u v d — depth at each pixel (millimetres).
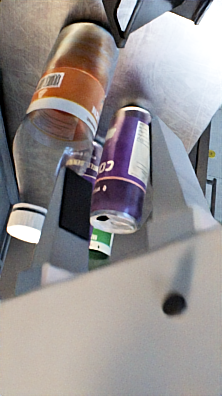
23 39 354
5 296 694
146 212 725
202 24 328
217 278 85
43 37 352
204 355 78
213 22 325
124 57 373
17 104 453
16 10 321
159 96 424
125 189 386
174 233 113
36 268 142
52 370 98
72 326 102
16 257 733
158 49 360
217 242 89
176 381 78
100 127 487
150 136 149
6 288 701
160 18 326
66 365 96
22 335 111
